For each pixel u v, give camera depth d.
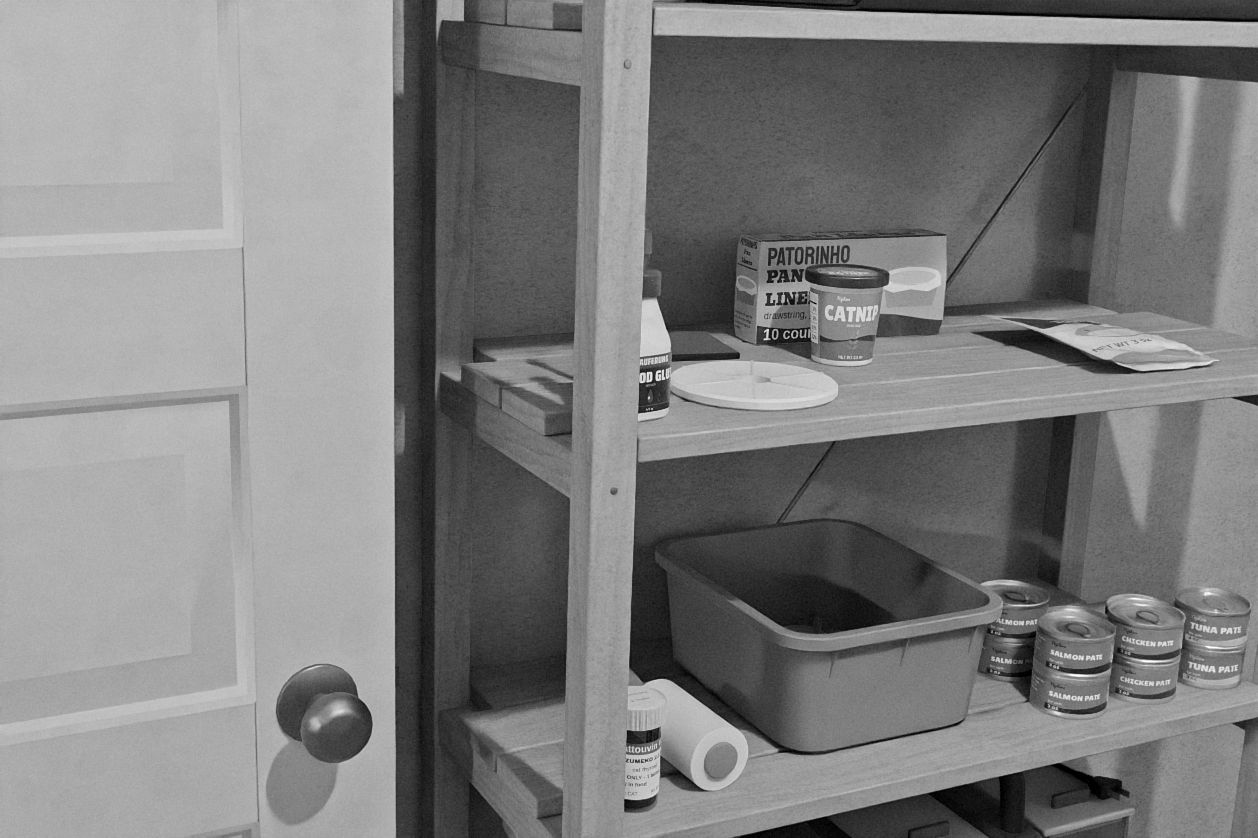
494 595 1.496
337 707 1.203
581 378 1.105
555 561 1.516
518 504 1.484
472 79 1.310
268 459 1.193
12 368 1.094
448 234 1.333
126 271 1.113
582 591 1.134
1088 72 1.657
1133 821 1.965
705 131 1.477
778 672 1.320
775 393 1.211
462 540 1.406
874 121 1.555
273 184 1.146
